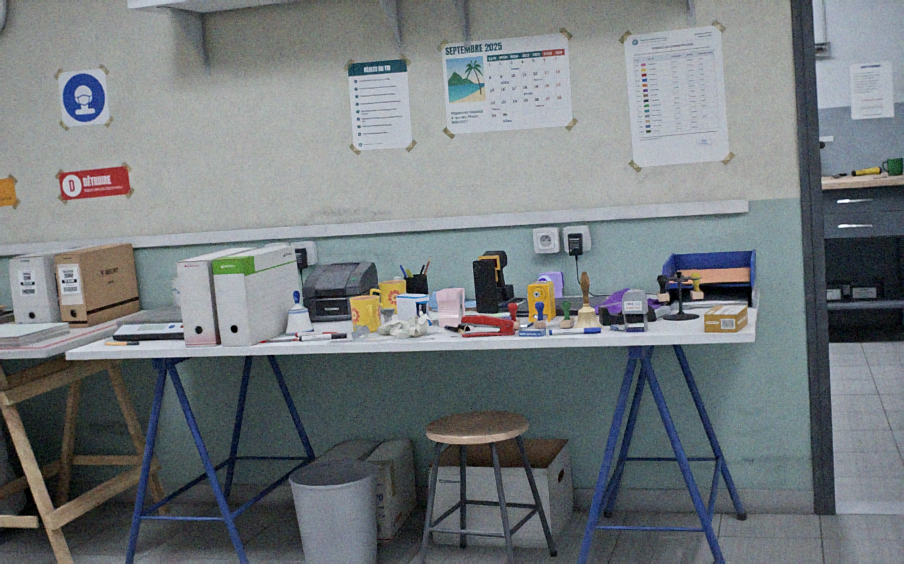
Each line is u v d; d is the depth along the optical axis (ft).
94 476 14.198
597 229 11.990
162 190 13.385
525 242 12.229
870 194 19.503
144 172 13.421
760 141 11.406
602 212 11.901
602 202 11.940
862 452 13.723
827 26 21.149
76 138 13.619
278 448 13.411
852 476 12.855
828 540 10.997
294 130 12.810
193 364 13.581
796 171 11.347
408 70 12.340
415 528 12.322
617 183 11.868
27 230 13.991
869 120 21.165
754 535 11.292
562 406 12.361
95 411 14.063
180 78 13.122
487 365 12.539
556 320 10.625
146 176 13.420
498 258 11.595
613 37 11.676
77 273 12.410
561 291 11.917
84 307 12.450
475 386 12.612
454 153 12.321
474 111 12.192
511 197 12.209
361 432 13.080
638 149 11.756
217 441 13.631
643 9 11.552
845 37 21.087
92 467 14.188
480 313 11.408
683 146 11.623
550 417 12.416
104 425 14.054
